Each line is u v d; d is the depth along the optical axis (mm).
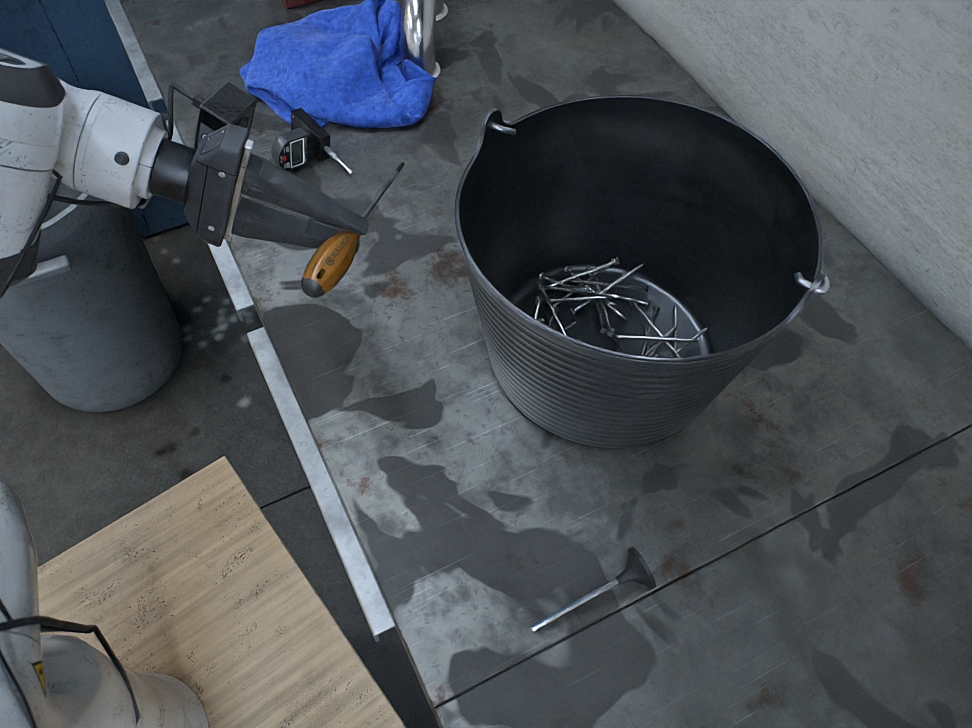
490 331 752
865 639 733
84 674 564
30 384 1904
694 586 758
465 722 688
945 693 708
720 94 1158
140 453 1806
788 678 713
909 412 869
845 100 958
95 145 654
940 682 713
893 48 874
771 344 917
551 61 1203
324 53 1124
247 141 674
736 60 1102
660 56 1214
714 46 1131
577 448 838
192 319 2018
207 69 1180
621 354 630
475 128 1117
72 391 1772
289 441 1828
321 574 1656
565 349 650
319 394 870
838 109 973
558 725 688
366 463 825
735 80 1118
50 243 1403
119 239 1563
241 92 742
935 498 812
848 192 1007
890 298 957
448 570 763
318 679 788
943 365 904
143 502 1740
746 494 812
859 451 841
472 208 778
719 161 815
